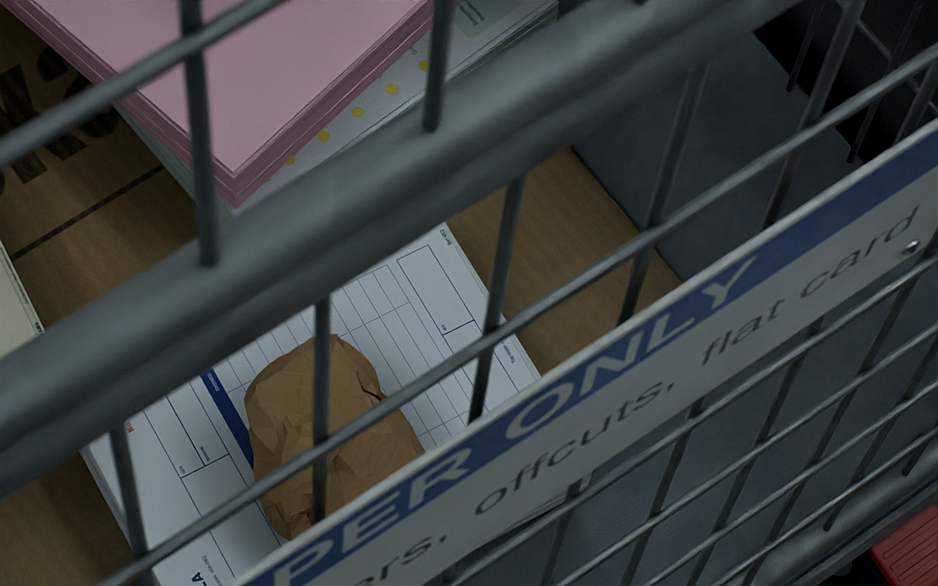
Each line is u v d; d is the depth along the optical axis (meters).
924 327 1.275
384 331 1.197
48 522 1.190
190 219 1.262
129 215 1.260
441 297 1.207
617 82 0.507
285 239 0.464
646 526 0.899
